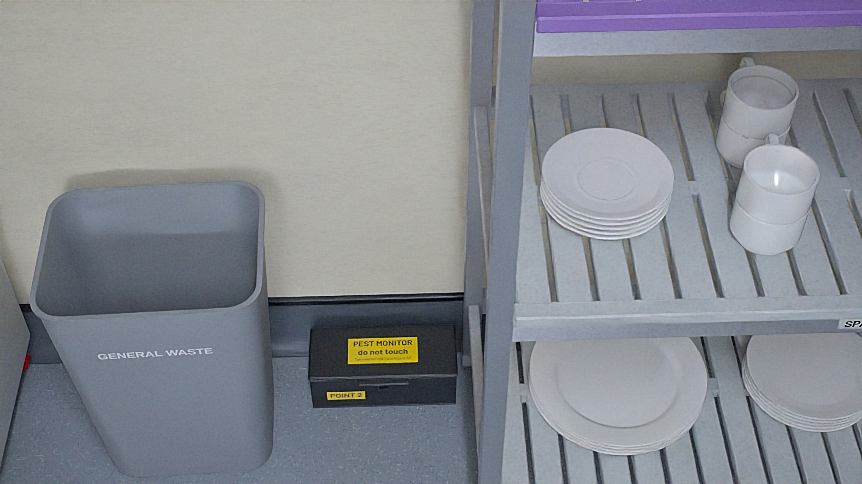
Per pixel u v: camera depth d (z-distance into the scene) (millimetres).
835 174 1520
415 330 1989
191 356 1659
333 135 1742
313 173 1795
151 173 1784
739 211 1401
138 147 1746
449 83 1679
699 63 1668
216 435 1817
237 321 1609
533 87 1634
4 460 1922
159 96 1679
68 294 1745
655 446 1701
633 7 1076
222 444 1838
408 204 1849
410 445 1939
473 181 1729
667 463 1721
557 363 1796
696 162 1535
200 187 1737
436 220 1876
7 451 1933
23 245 1887
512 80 1115
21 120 1702
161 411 1758
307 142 1750
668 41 1092
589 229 1419
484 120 1607
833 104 1609
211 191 1744
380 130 1738
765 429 1756
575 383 1776
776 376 1774
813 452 1730
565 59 1655
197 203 1758
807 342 1816
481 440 1555
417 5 1582
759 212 1373
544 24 1071
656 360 1803
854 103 1613
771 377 1773
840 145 1556
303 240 1899
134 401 1733
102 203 1745
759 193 1356
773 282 1402
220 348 1649
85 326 1591
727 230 1457
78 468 1912
